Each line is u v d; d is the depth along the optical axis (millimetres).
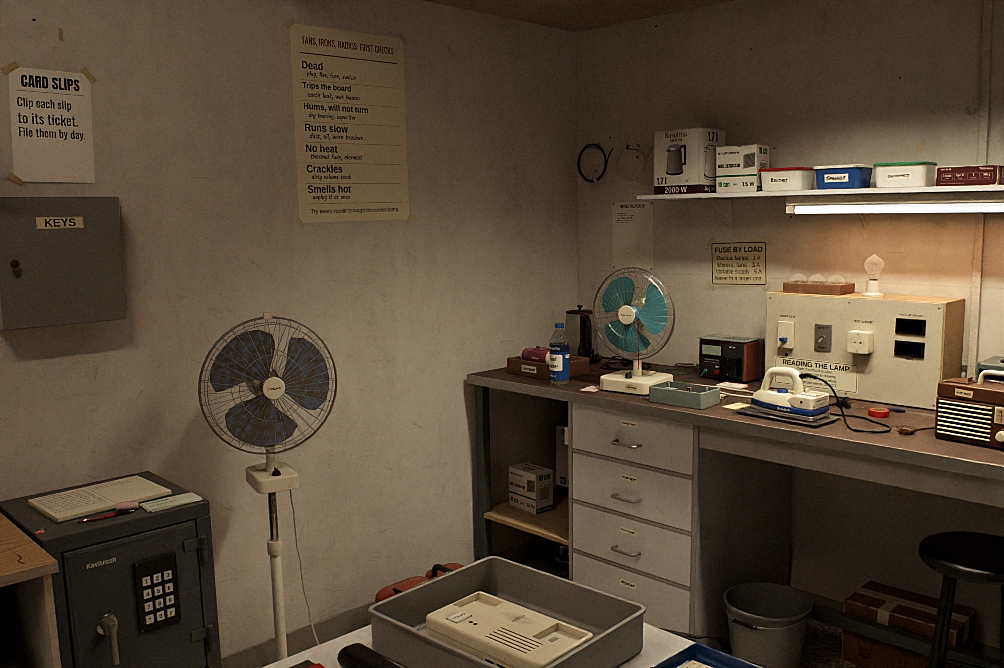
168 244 2558
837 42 2922
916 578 2916
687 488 2759
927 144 2749
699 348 3246
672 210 3472
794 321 2943
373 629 1128
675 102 3408
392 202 3119
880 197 2665
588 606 1187
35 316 2249
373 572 3199
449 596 1242
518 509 3512
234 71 2655
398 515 3260
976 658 2511
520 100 3523
